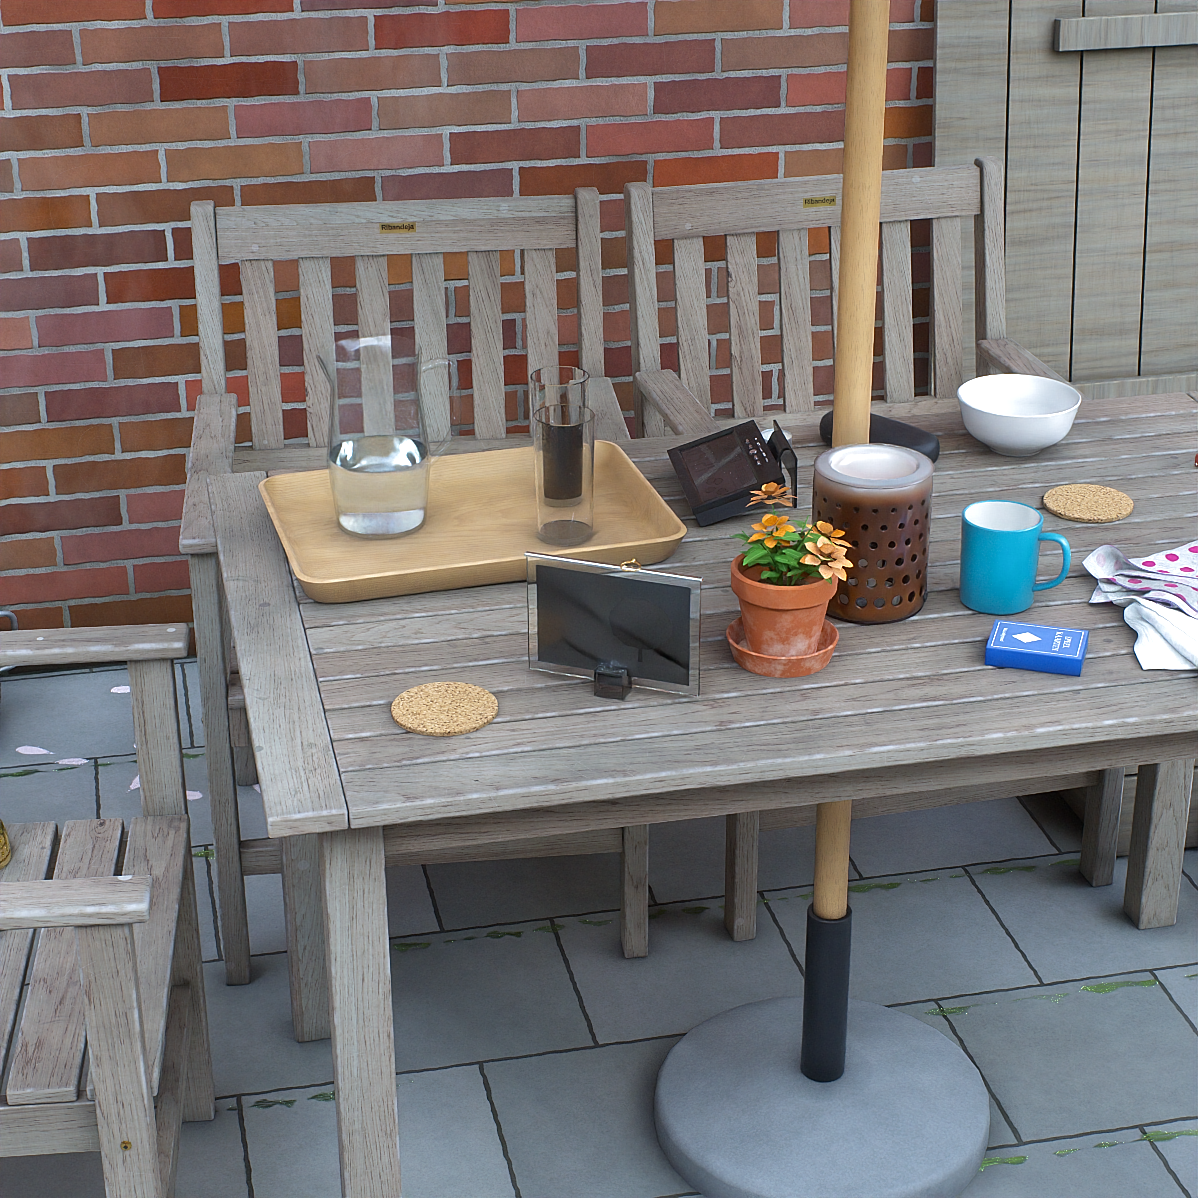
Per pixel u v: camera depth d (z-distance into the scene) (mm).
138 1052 2108
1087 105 3768
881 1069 2760
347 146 3606
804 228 3309
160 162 3553
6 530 3745
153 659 2523
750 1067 2770
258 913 3202
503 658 2267
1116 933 3150
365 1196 2247
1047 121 3761
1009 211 3795
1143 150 3813
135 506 3776
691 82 3684
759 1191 2609
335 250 3188
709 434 2808
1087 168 3801
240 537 2533
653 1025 2963
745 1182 2618
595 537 2516
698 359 3312
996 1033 2945
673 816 2161
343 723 2147
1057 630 2275
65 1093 2158
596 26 3613
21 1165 2718
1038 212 3807
